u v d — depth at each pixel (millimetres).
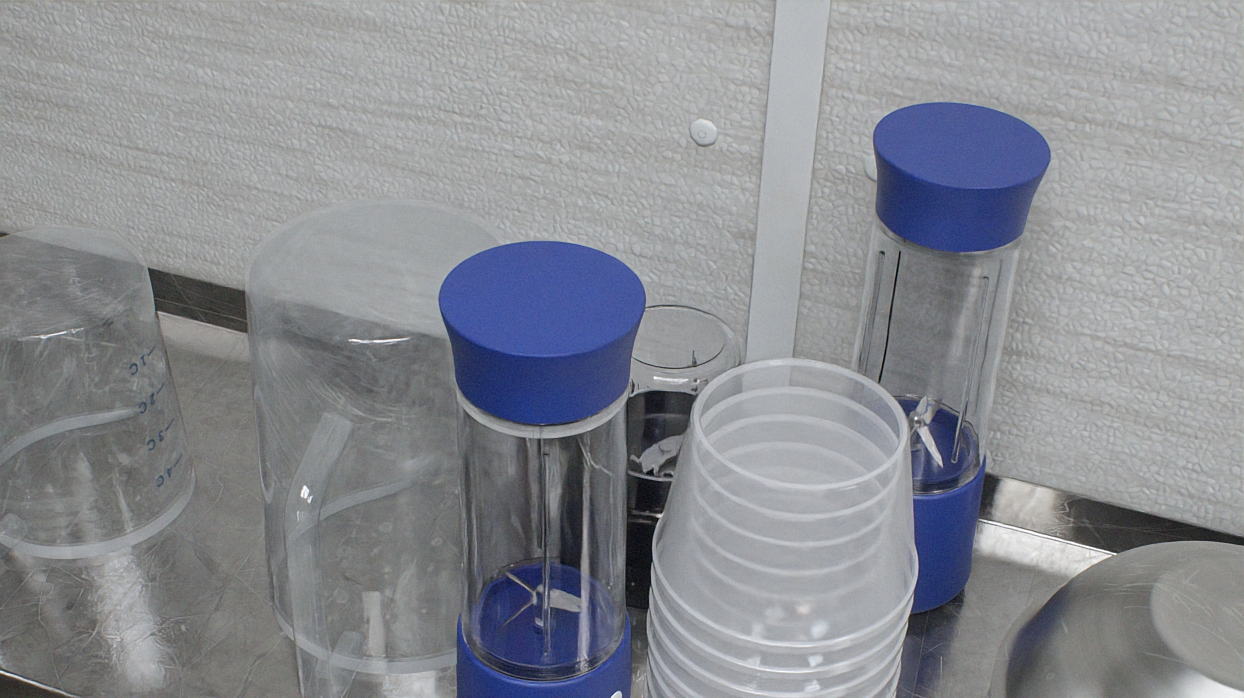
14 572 868
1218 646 690
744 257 881
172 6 916
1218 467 853
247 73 925
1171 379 833
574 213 903
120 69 956
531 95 869
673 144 856
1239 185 762
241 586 865
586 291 630
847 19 783
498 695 714
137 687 809
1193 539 878
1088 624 721
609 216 896
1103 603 727
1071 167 786
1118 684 693
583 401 621
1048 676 718
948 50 774
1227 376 821
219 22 912
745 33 806
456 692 812
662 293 914
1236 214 770
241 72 926
